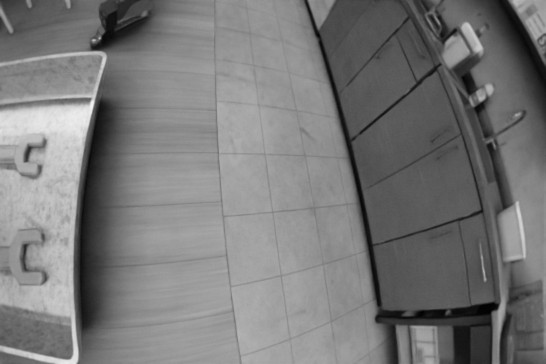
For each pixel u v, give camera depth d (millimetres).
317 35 1923
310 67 1744
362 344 1260
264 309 1068
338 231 1407
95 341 137
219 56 1366
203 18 285
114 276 162
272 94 1472
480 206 735
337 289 1288
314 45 1873
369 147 1383
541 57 494
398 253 1184
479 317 701
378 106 1290
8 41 125
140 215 188
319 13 1799
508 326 583
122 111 202
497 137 972
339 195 1493
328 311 1221
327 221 1388
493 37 869
